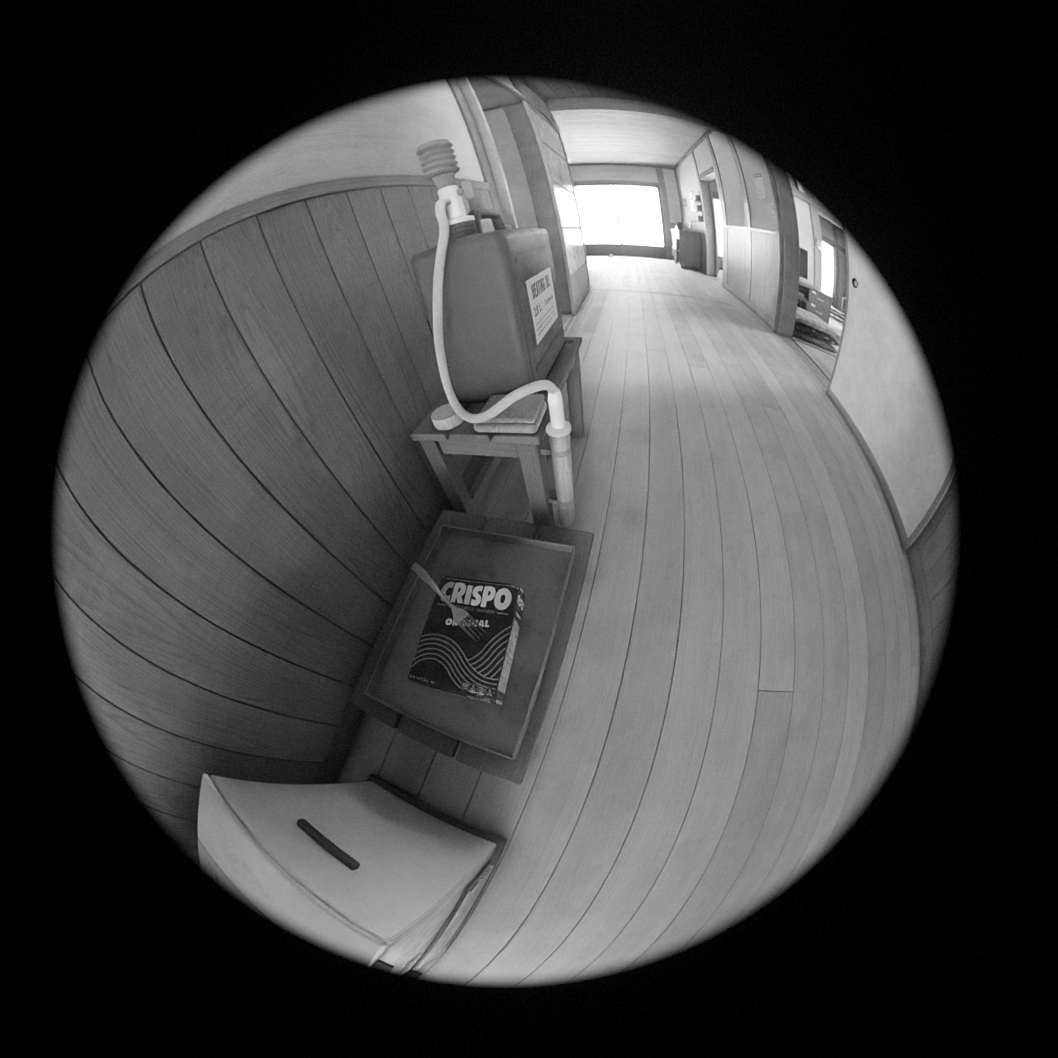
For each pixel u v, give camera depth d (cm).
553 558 63.8
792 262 88.4
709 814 34.1
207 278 16.3
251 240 18.8
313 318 36.5
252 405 32.0
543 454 59.1
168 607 22.7
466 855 31.6
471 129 38.5
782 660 47.9
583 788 45.7
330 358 42.6
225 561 32.0
